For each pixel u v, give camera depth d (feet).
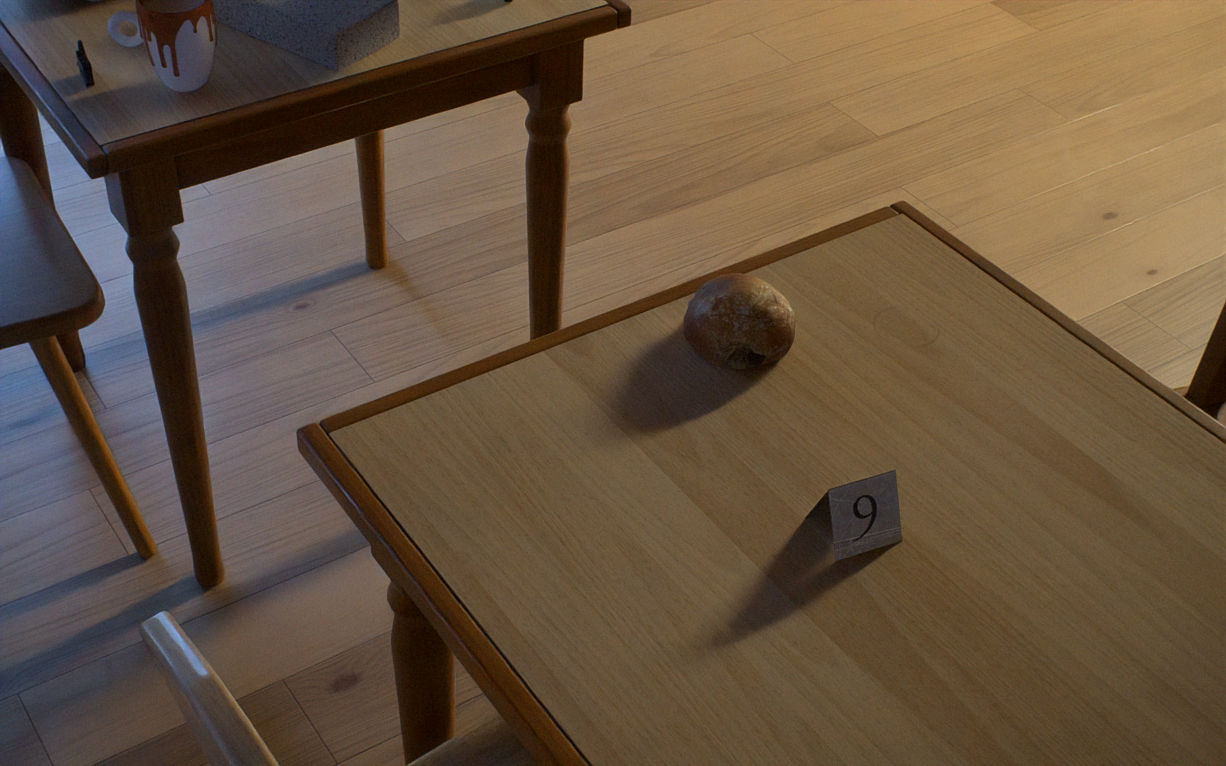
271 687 6.946
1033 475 4.501
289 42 6.178
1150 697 3.905
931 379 4.812
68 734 6.722
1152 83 11.295
